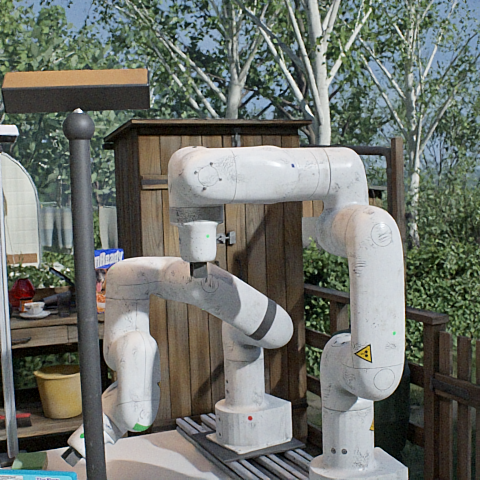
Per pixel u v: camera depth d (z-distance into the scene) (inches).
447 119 672.33
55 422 144.25
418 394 266.50
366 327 39.74
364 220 39.91
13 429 59.06
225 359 58.68
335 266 282.60
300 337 160.28
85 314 25.03
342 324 150.21
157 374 50.45
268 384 157.70
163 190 147.06
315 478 44.42
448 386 116.83
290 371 159.65
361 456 44.02
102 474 25.46
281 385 158.93
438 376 119.41
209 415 67.34
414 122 662.91
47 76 24.63
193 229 40.81
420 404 258.80
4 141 58.53
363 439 44.03
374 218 39.87
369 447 44.38
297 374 160.34
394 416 120.03
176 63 635.28
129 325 51.11
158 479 55.25
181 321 149.54
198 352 151.21
